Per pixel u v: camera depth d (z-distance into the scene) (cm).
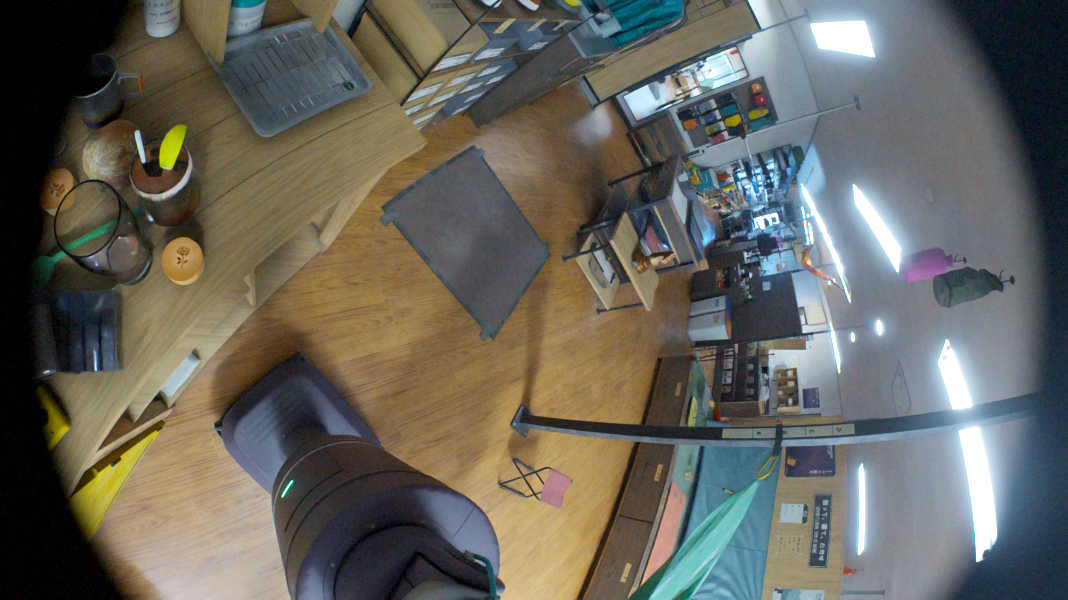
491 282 180.8
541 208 226.0
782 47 239.4
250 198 35.7
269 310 95.8
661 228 227.5
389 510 29.9
